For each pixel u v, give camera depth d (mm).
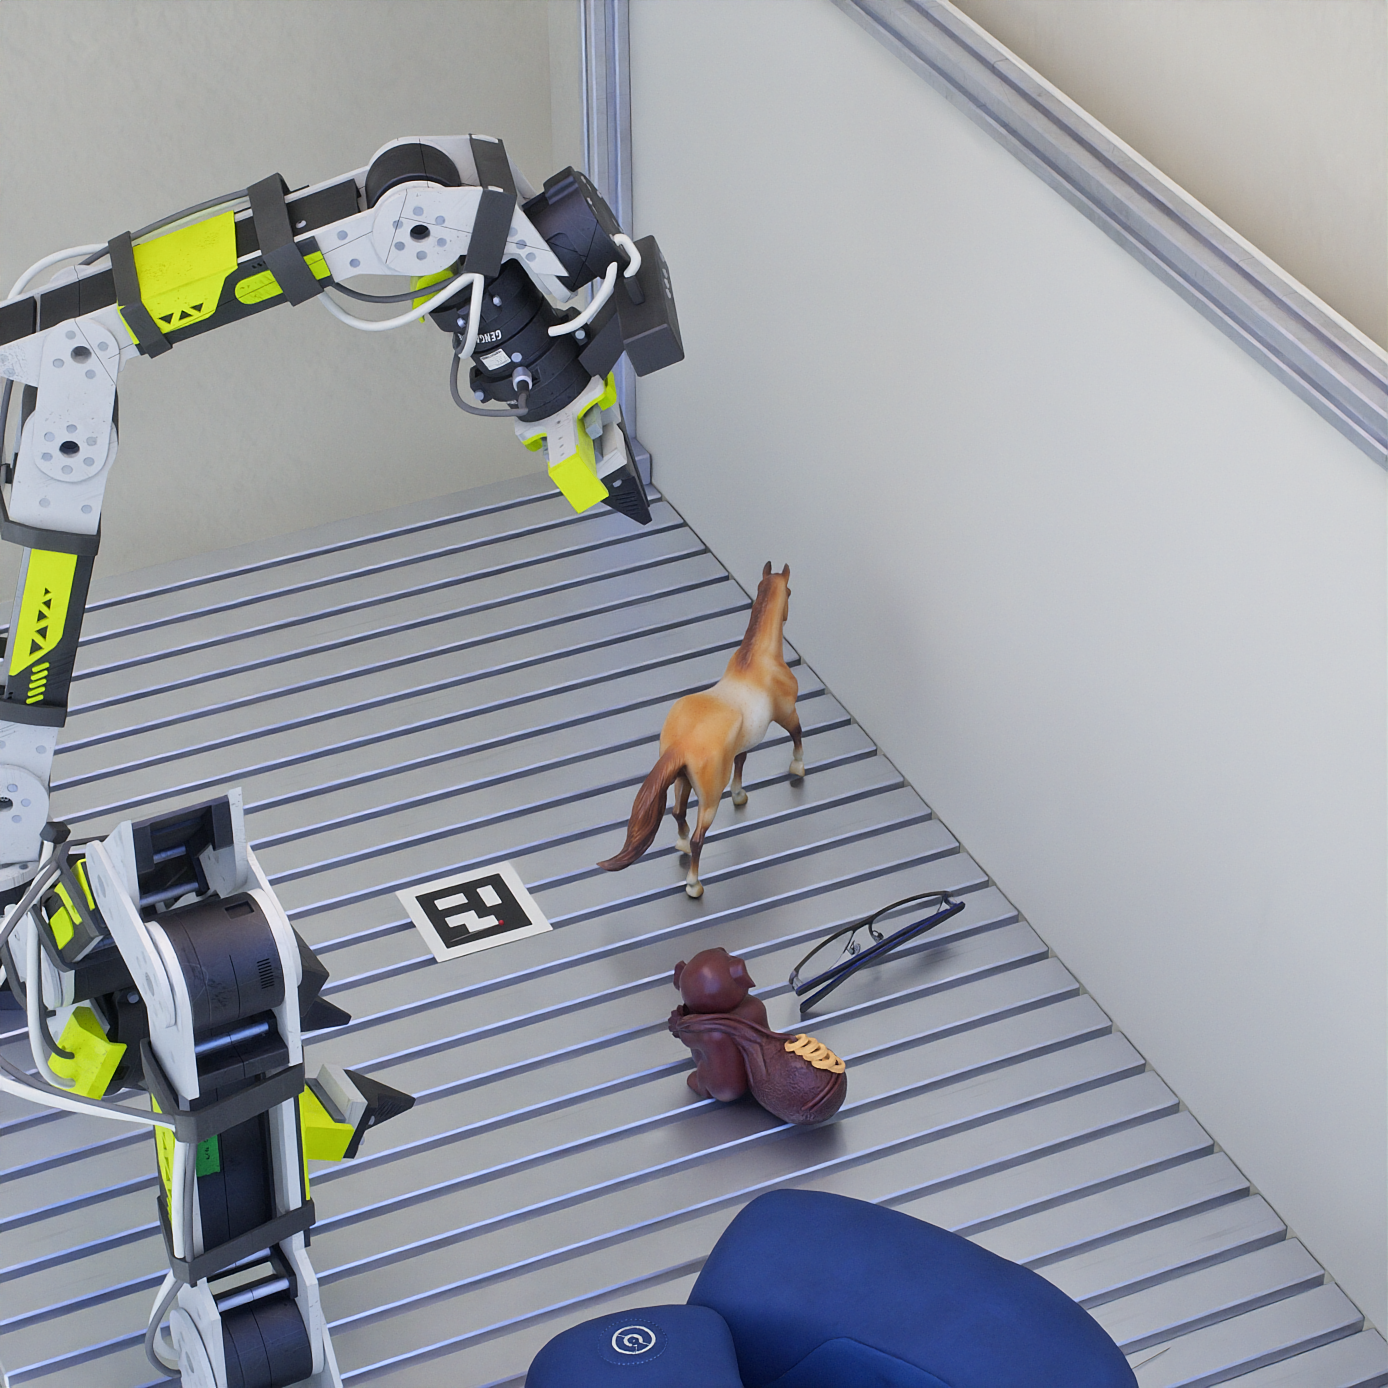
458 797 2451
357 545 2723
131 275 2051
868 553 2427
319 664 2583
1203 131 1976
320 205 2059
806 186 2369
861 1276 1937
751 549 2625
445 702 2543
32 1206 2123
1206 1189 2128
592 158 2641
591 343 2109
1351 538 1843
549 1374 1904
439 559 2696
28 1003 1864
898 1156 2153
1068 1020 2255
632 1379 1868
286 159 2793
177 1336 1843
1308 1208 2073
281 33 2733
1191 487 1986
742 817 2430
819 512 2489
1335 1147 2024
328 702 2544
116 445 2092
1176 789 2095
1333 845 1940
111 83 2691
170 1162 1740
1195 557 2002
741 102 2435
